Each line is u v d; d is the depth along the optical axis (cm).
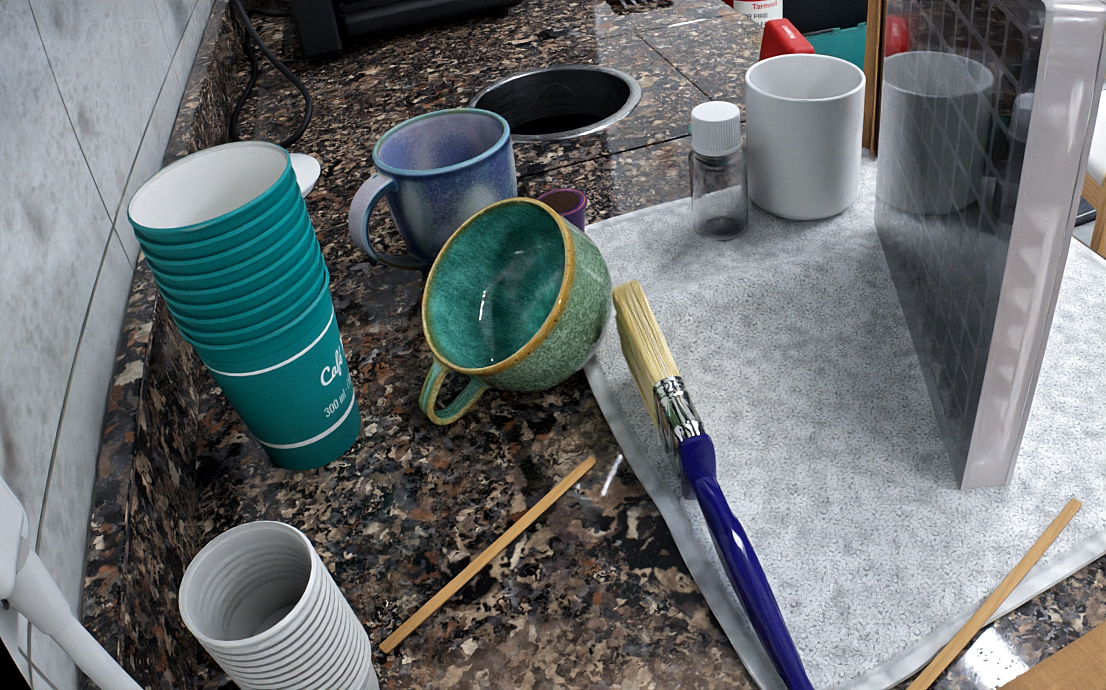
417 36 94.4
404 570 35.5
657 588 35.3
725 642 33.1
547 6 101.7
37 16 35.4
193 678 28.9
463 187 49.6
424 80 83.1
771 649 30.9
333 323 39.2
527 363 40.8
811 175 56.7
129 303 40.7
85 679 22.3
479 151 56.9
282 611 27.3
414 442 42.3
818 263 52.7
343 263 56.0
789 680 29.9
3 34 30.8
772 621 31.5
